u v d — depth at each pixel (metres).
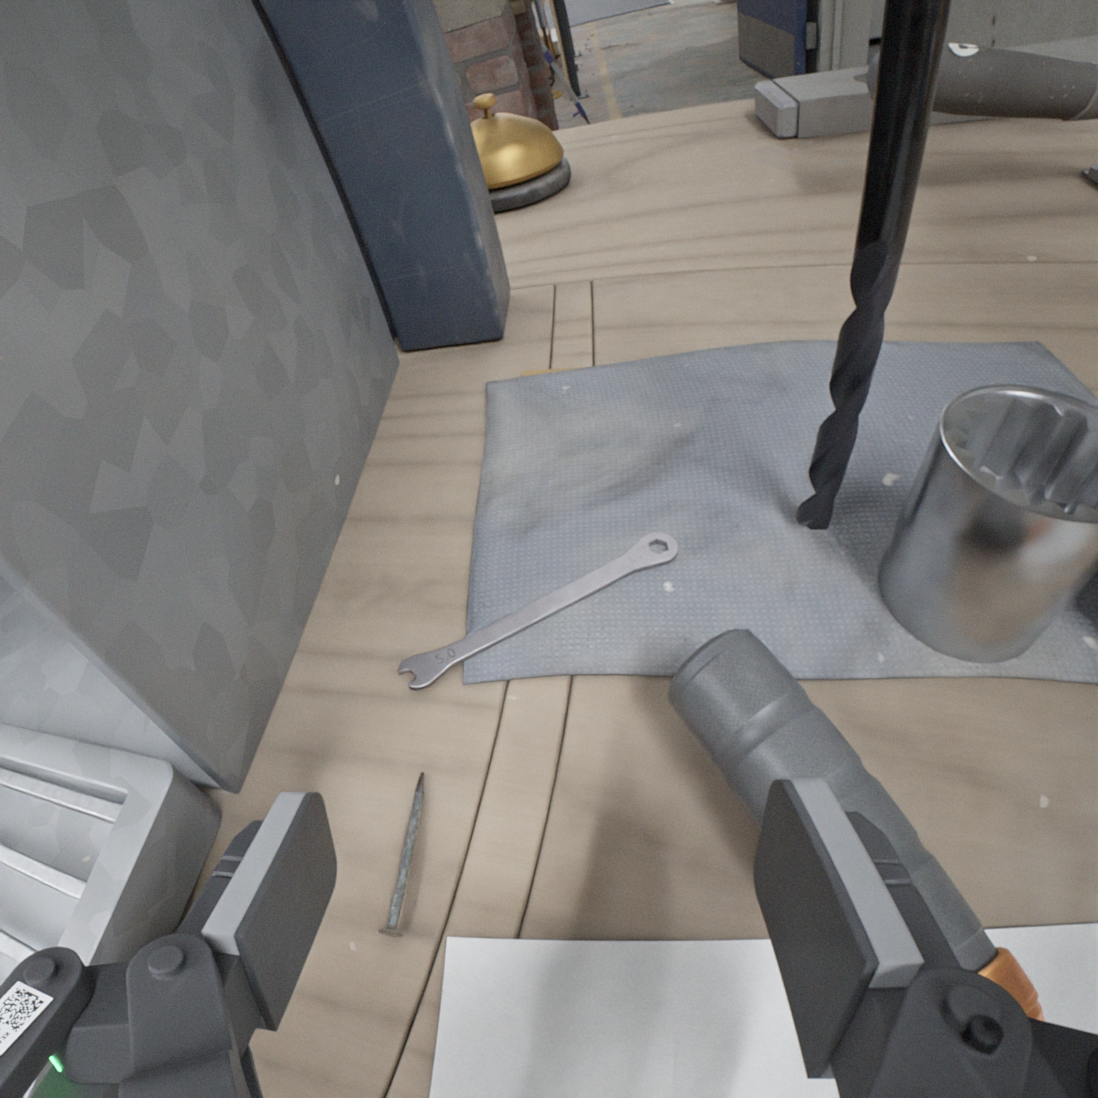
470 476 0.208
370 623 0.199
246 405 0.169
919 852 0.071
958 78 0.098
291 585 0.201
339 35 0.151
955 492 0.077
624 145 0.275
